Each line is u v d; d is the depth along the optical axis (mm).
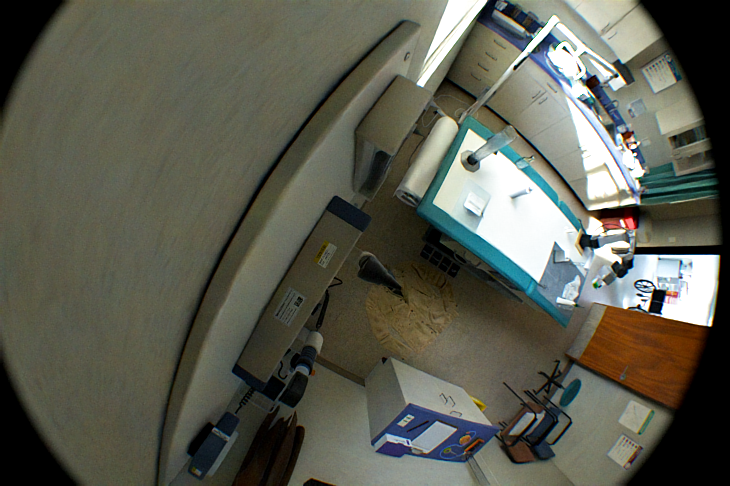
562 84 849
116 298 58
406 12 141
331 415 1048
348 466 691
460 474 758
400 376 1293
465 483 664
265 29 59
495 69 1219
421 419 914
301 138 142
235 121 84
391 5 113
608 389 806
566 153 1361
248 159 113
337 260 294
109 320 55
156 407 114
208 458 201
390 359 1518
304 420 906
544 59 852
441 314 1664
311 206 222
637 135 675
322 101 147
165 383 124
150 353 94
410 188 992
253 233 140
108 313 54
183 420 146
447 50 469
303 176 151
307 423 893
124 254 58
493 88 1013
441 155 1023
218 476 351
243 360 287
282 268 259
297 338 394
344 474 629
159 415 122
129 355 72
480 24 916
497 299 1682
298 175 143
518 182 952
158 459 128
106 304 52
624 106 640
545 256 938
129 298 67
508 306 1679
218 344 166
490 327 1672
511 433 1131
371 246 1698
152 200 63
